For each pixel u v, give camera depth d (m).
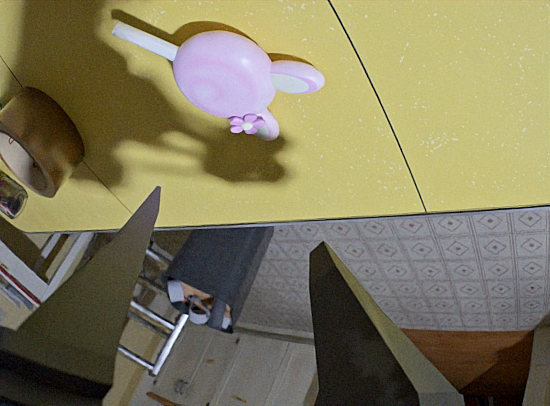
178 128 0.270
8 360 0.062
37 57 0.263
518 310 1.591
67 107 0.303
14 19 0.234
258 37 0.190
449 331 1.974
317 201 0.275
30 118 0.284
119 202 0.401
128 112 0.277
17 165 0.344
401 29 0.159
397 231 1.505
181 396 2.738
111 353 0.070
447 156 0.202
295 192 0.277
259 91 0.191
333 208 0.274
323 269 0.157
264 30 0.186
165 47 0.186
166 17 0.198
